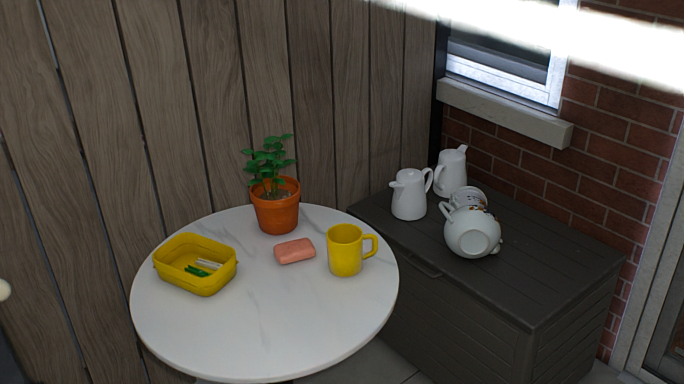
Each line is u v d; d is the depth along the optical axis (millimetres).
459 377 1873
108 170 1466
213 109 1587
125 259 1600
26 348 1519
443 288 1767
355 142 1986
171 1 1397
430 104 2156
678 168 1621
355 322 1246
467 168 2230
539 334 1581
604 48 148
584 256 1756
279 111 1730
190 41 1467
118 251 1576
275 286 1345
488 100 1977
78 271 1525
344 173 2012
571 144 1846
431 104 2167
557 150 1894
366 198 2041
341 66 1812
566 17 1712
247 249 1460
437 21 2004
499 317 1627
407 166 2215
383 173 2143
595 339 1911
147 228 1605
